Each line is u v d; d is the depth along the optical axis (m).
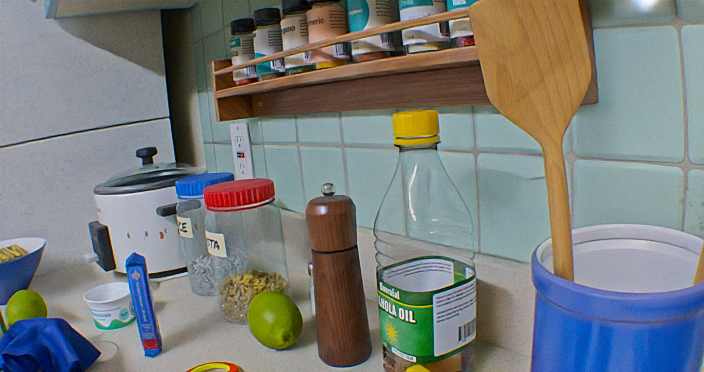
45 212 0.868
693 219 0.304
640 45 0.315
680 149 0.305
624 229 0.295
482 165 0.473
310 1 0.557
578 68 0.208
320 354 0.485
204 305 0.666
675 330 0.192
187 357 0.517
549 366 0.243
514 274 0.441
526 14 0.200
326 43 0.518
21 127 0.823
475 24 0.202
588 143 0.374
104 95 0.921
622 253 0.295
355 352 0.471
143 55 0.960
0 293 0.666
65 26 0.851
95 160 0.924
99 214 0.783
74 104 0.885
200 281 0.698
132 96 0.957
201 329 0.589
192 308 0.657
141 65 0.960
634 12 0.312
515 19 0.201
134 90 0.958
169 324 0.608
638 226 0.289
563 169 0.219
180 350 0.534
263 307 0.506
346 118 0.632
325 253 0.459
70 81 0.874
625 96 0.337
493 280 0.463
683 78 0.291
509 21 0.201
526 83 0.209
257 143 0.839
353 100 0.597
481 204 0.483
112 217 0.758
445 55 0.391
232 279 0.577
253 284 0.634
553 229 0.232
